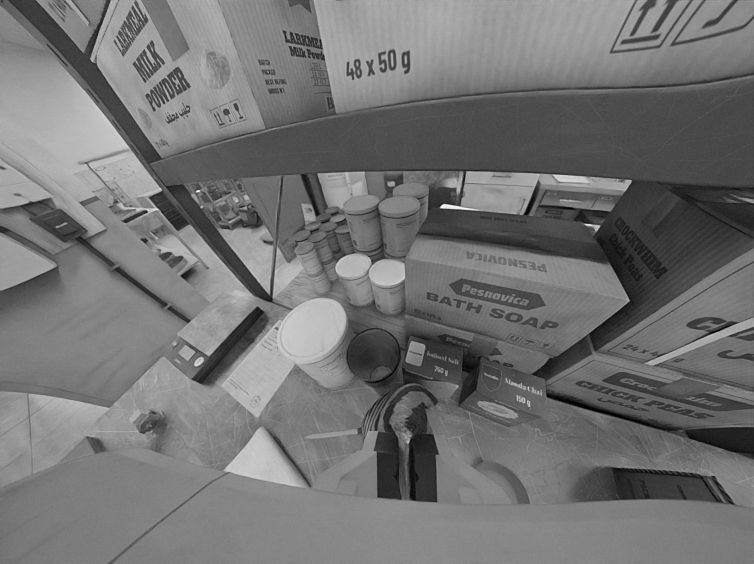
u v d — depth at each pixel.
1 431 1.110
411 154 0.173
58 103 2.361
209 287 2.092
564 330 0.281
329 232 0.726
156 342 1.223
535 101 0.116
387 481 0.066
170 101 0.241
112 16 0.185
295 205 2.108
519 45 0.111
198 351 0.451
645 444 0.254
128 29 0.186
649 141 0.104
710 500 0.150
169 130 0.286
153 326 1.195
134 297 1.078
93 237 0.866
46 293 0.747
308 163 0.222
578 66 0.107
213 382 0.425
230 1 0.149
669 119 0.094
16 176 0.610
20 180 0.617
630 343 0.243
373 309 0.692
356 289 0.635
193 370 0.414
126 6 0.170
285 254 2.130
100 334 0.947
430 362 0.266
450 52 0.127
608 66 0.101
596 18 0.090
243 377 0.428
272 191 1.808
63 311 0.803
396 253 0.613
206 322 0.510
